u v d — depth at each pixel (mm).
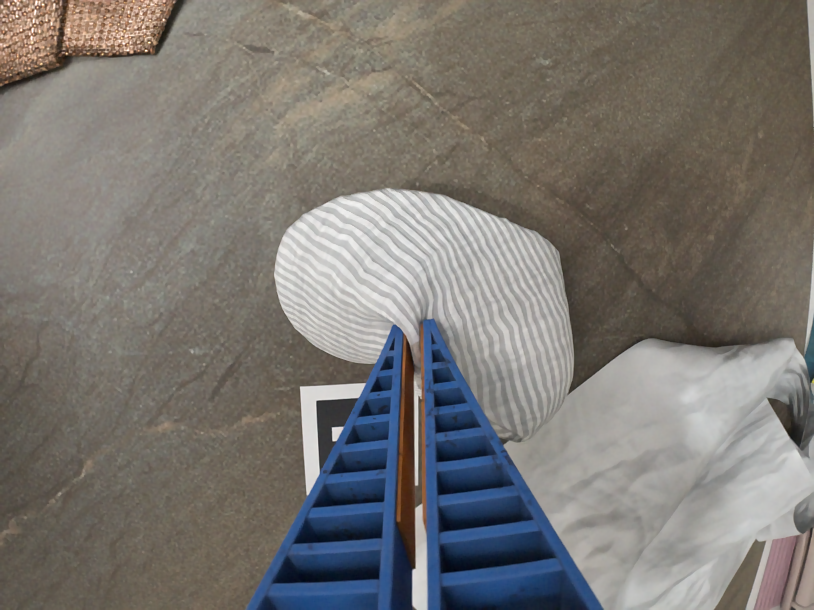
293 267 222
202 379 282
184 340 277
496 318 216
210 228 272
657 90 317
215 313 278
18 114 237
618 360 333
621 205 322
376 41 276
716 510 335
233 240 275
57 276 256
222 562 299
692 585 386
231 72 262
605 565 311
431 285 199
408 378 178
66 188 250
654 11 309
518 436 223
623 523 312
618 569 308
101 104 248
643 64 312
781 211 356
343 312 211
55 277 256
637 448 321
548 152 306
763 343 327
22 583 271
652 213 328
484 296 213
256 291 282
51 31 222
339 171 282
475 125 294
